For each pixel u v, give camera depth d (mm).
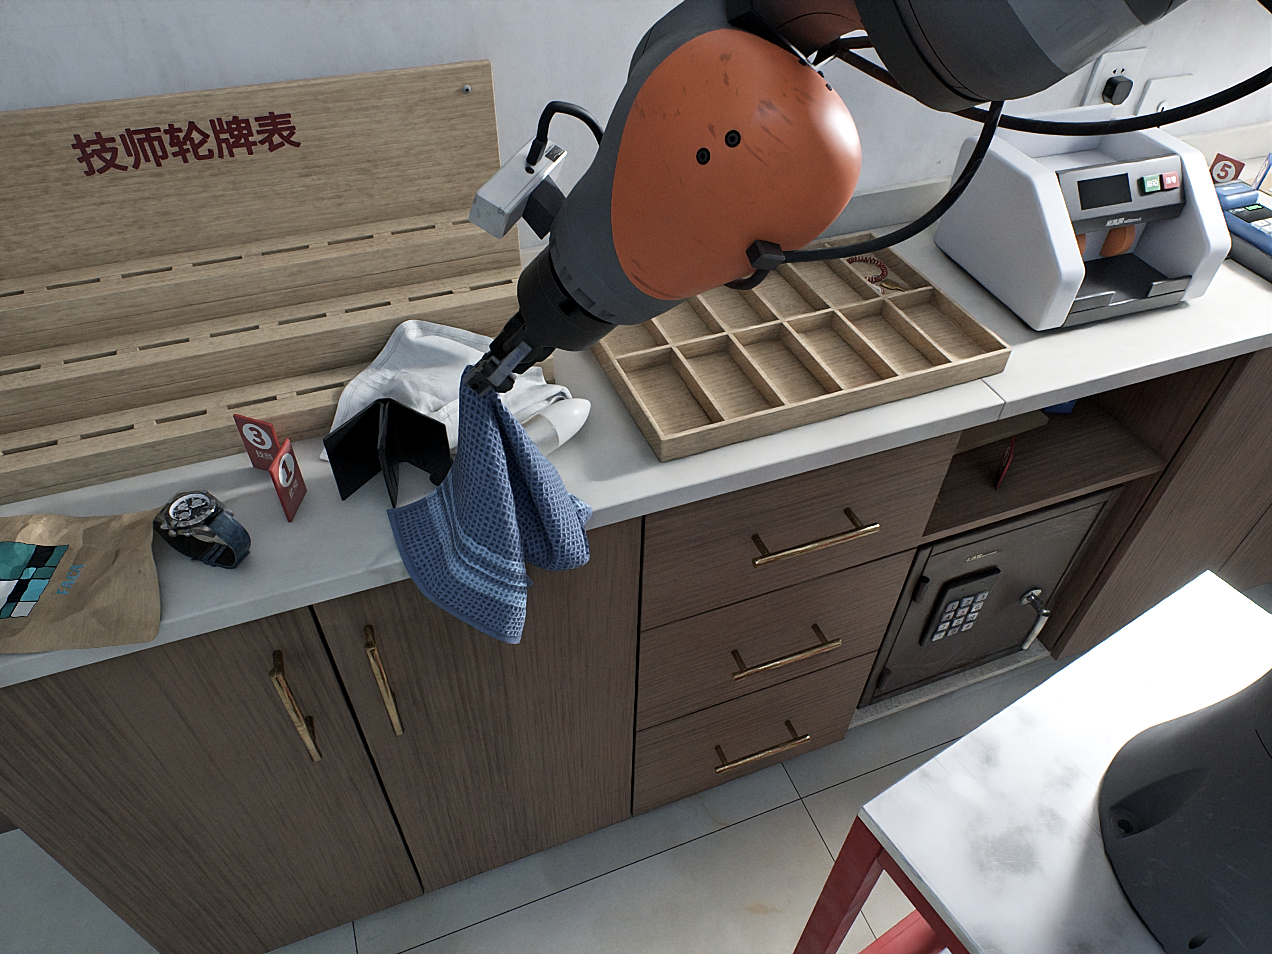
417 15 889
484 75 925
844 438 949
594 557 948
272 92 862
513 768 1197
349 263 946
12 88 806
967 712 1722
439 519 835
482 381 701
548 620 995
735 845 1522
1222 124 1437
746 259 496
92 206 871
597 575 972
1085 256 1168
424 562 812
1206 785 584
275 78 881
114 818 947
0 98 808
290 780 1021
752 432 937
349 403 916
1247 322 1131
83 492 866
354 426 835
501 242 996
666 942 1407
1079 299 1072
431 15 894
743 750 1441
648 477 899
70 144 828
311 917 1275
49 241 878
